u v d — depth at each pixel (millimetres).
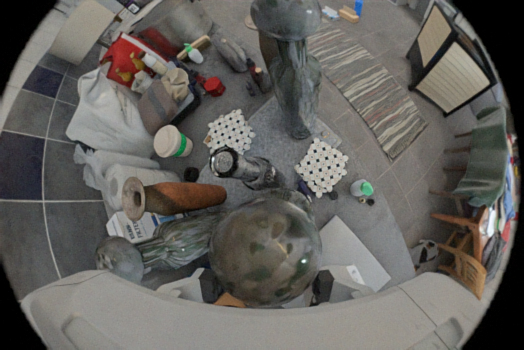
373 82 1172
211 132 457
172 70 505
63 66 247
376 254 374
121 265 129
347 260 389
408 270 332
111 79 402
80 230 232
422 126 1016
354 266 373
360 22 1172
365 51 1175
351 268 375
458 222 555
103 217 318
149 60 423
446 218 718
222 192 464
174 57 607
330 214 420
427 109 992
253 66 398
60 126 250
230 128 443
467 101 455
